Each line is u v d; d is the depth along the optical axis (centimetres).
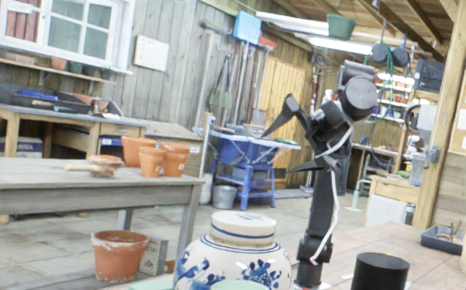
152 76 503.1
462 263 178.2
